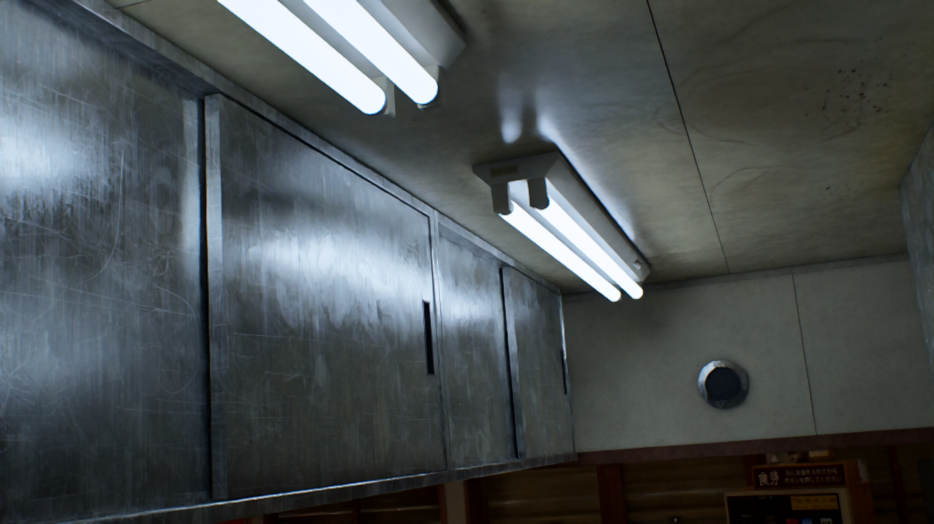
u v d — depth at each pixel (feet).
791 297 9.552
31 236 2.808
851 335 9.308
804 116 4.919
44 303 2.822
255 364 3.776
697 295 9.858
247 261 3.825
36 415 2.731
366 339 4.866
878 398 9.132
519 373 7.765
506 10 3.460
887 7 3.686
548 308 9.175
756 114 4.829
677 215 6.940
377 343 4.997
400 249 5.515
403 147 4.918
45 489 2.726
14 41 2.851
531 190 5.190
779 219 7.342
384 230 5.313
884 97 4.722
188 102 3.720
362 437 4.656
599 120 4.735
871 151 5.662
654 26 3.716
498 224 6.788
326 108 4.289
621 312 10.085
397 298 5.363
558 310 9.619
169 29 3.406
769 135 5.195
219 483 3.481
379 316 5.074
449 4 3.379
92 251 3.059
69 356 2.893
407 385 5.329
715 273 9.649
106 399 3.027
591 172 5.647
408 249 5.644
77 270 2.979
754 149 5.436
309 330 4.267
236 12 2.702
